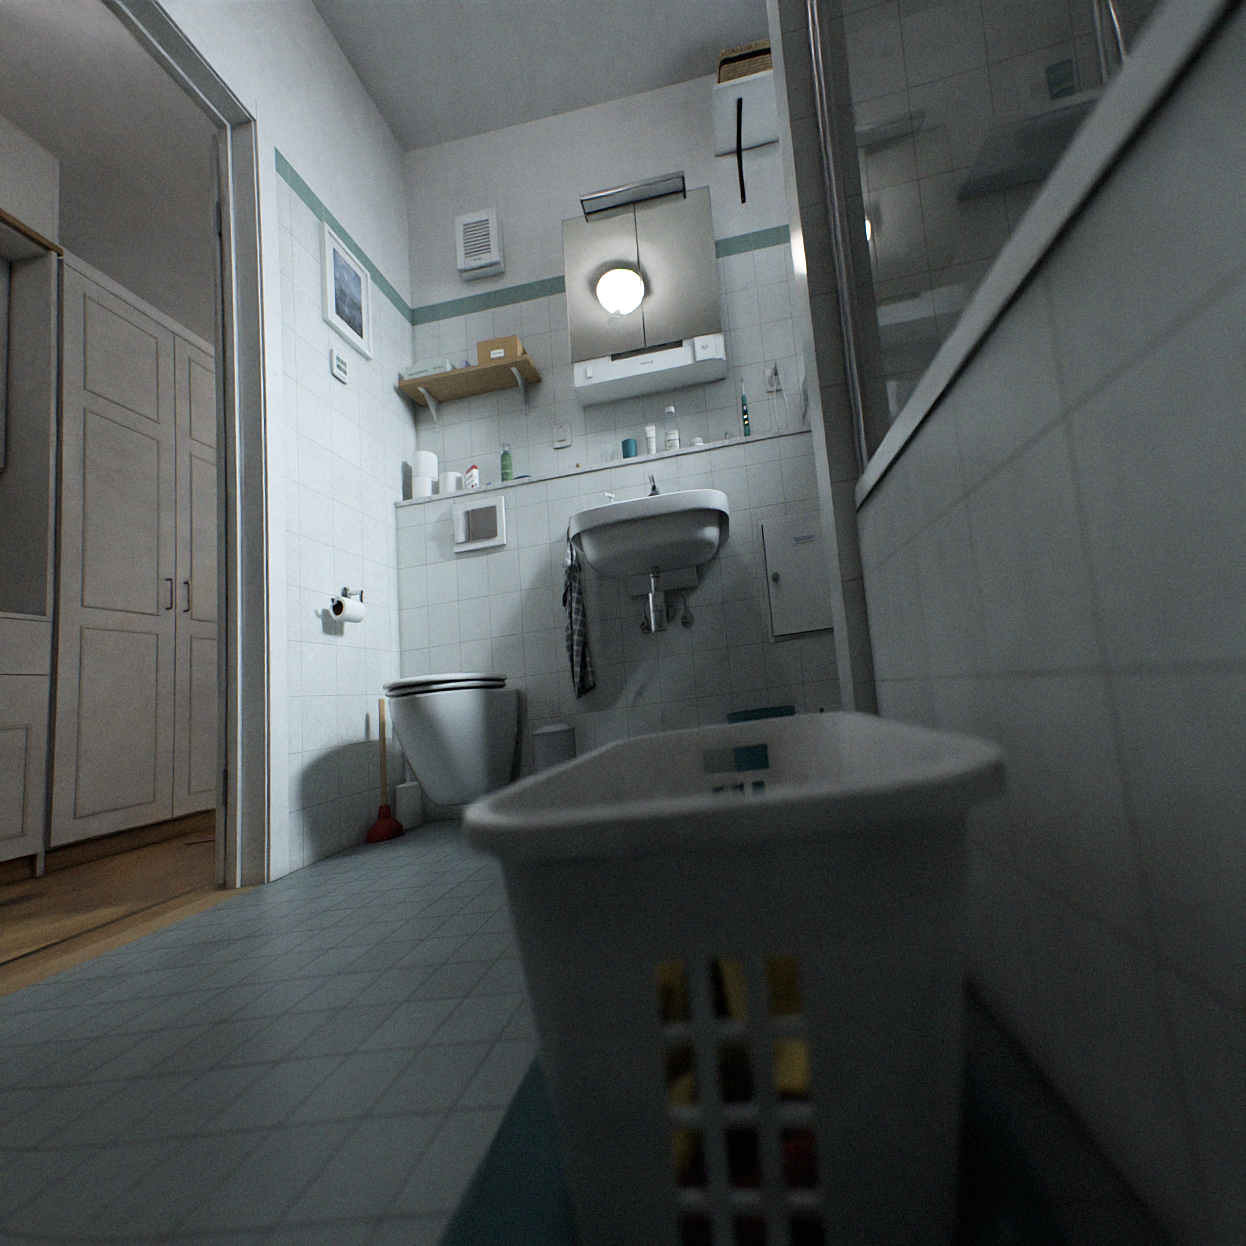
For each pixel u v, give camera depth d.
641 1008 0.296
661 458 2.133
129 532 2.598
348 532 1.958
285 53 1.903
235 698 1.548
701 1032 0.292
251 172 1.709
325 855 1.717
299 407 1.780
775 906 0.283
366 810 1.921
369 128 2.349
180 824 2.738
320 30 2.103
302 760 1.659
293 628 1.670
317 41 2.078
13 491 2.343
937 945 0.285
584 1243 0.332
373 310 2.236
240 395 1.647
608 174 2.469
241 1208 0.453
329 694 1.794
